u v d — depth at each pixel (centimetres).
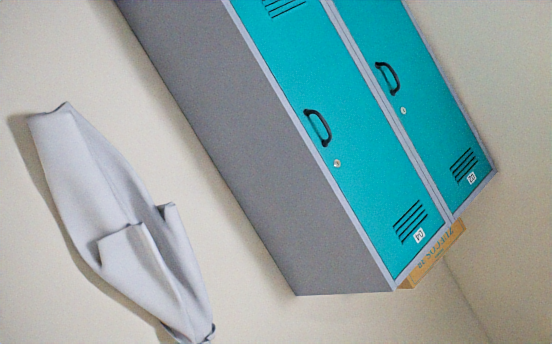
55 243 144.4
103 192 143.4
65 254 145.2
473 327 230.0
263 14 143.9
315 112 141.9
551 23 156.9
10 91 146.5
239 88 149.0
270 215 168.5
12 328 134.2
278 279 181.1
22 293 137.2
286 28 147.3
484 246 211.6
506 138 183.6
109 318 147.9
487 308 226.1
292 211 160.2
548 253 194.3
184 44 155.6
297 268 172.9
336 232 151.6
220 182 177.0
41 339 137.3
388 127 161.3
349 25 161.7
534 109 172.5
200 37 149.4
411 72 173.1
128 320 150.6
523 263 203.5
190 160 172.6
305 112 143.9
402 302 210.2
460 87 185.7
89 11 164.5
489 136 187.5
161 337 154.8
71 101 155.3
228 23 139.5
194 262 155.6
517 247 201.8
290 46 146.7
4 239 137.7
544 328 211.6
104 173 147.9
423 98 173.6
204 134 170.8
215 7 139.8
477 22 171.0
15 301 135.9
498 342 231.2
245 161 163.5
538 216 189.9
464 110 184.5
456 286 229.7
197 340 156.2
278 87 141.2
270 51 142.4
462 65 181.4
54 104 152.4
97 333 145.3
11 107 145.7
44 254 142.2
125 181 156.8
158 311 148.1
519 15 161.7
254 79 143.3
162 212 155.6
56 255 143.9
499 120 182.2
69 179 141.0
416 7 182.1
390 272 148.9
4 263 136.4
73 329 142.1
